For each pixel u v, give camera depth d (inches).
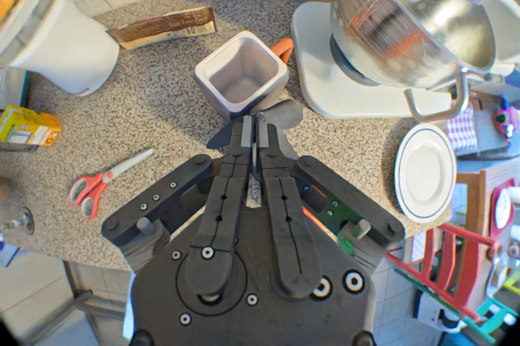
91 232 9.87
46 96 10.11
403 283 46.65
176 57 10.88
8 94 7.76
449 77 4.87
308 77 9.87
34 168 9.73
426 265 23.12
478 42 4.85
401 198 10.51
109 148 10.31
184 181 2.97
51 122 9.24
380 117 10.81
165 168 10.47
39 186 9.69
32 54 4.89
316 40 10.05
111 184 10.19
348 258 2.07
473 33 5.07
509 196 17.83
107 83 10.51
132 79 10.63
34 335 16.61
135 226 2.33
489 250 17.41
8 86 7.66
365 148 11.23
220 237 2.04
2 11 2.80
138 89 10.62
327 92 9.88
